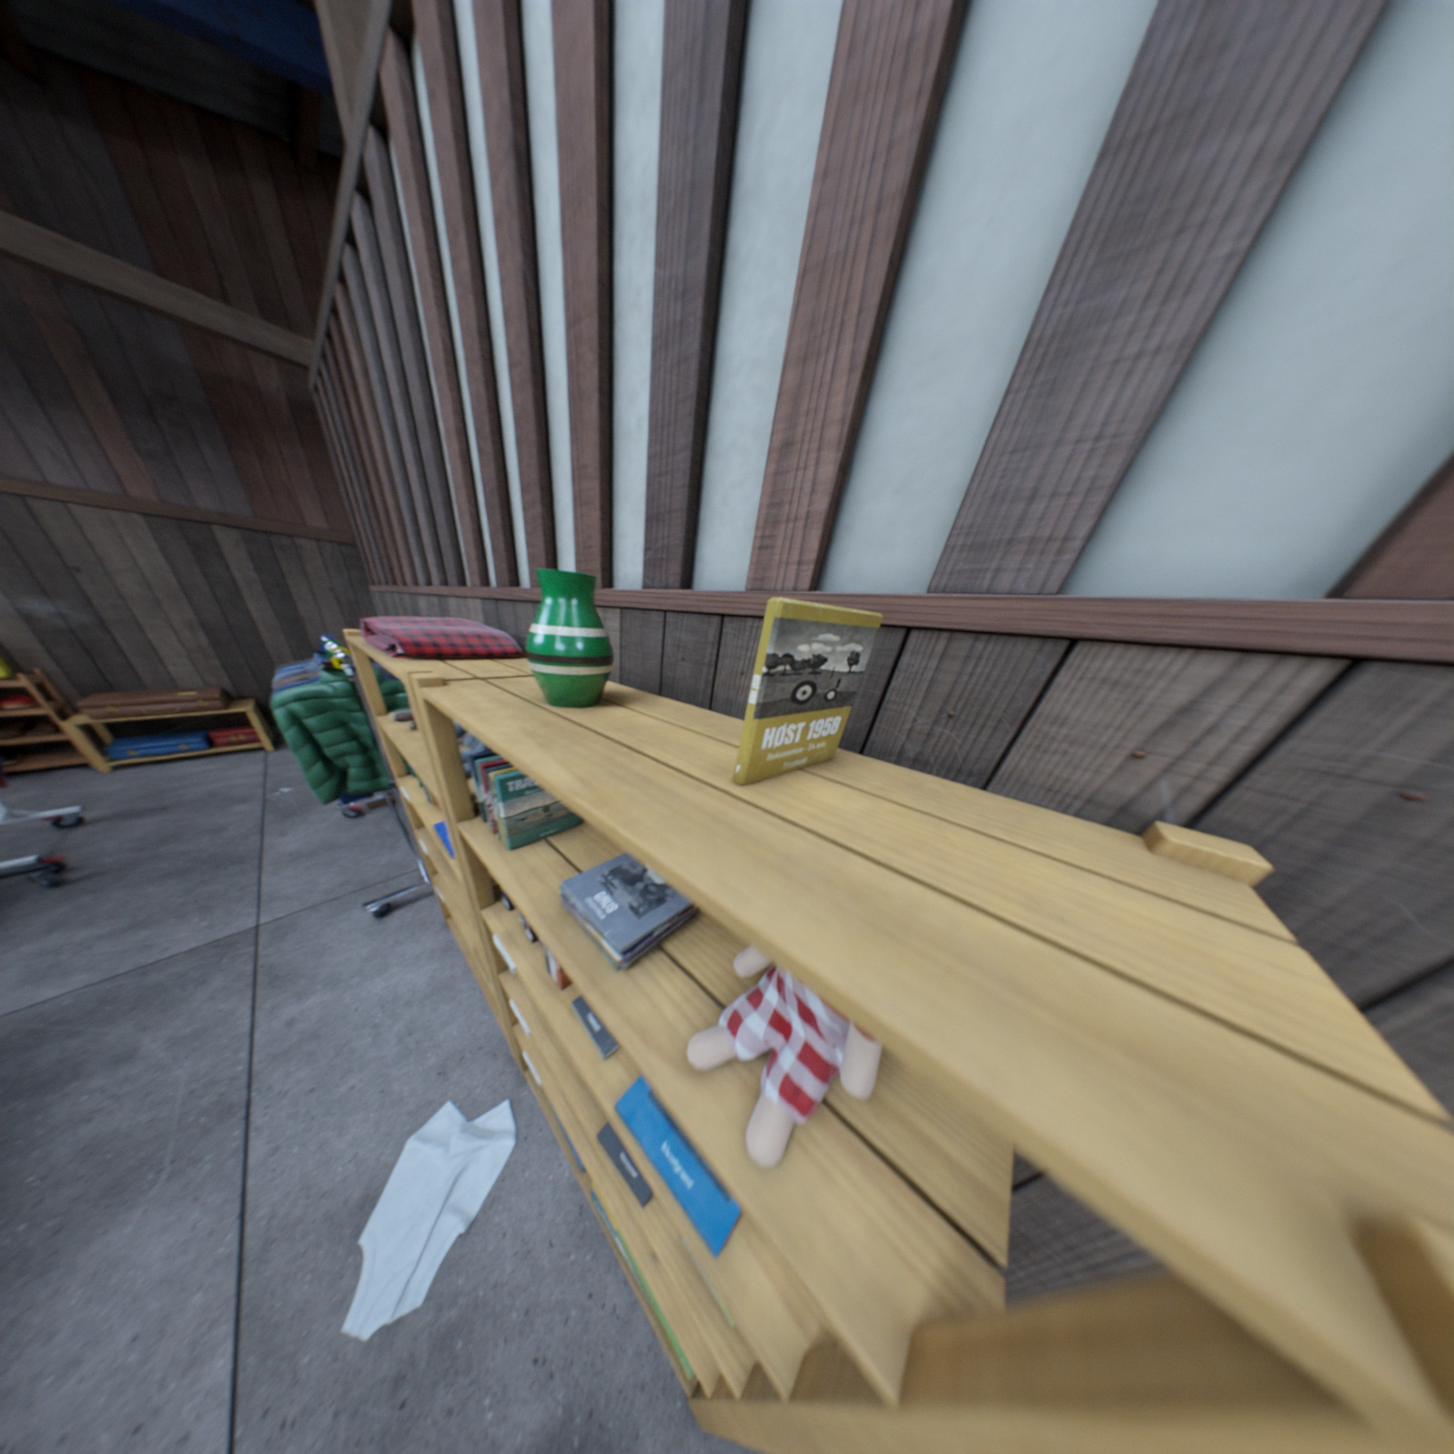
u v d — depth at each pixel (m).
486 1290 0.814
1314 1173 0.096
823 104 0.315
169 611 2.914
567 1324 0.783
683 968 0.424
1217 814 0.256
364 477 1.647
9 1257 0.805
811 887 0.187
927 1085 0.327
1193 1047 0.125
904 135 0.269
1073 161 0.242
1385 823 0.214
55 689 2.693
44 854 1.933
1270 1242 0.084
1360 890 0.226
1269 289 0.211
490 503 0.880
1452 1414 0.065
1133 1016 0.134
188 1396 0.684
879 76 0.270
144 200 2.253
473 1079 1.171
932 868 0.210
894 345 0.328
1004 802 0.307
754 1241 0.386
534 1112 1.106
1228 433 0.232
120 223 2.232
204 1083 1.109
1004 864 0.220
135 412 2.499
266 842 2.162
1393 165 0.182
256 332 2.119
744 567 0.495
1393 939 0.223
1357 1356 0.071
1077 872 0.218
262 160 2.454
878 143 0.279
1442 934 0.212
